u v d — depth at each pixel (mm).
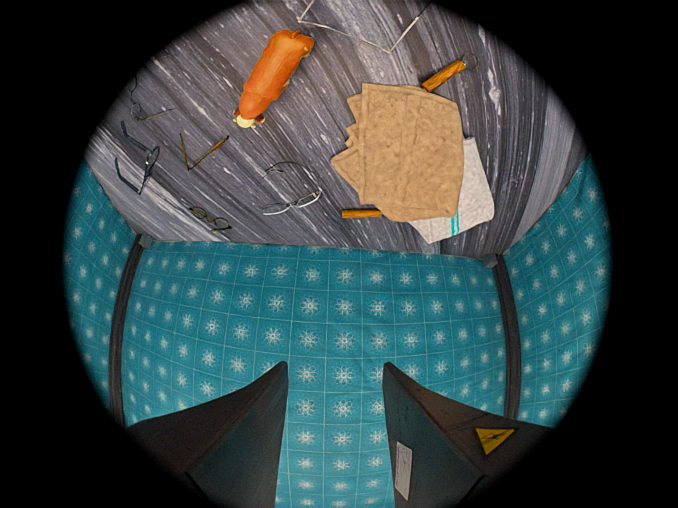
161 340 391
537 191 303
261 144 290
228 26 91
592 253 176
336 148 304
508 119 190
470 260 589
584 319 181
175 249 525
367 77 193
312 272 530
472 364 432
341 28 123
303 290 505
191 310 442
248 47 135
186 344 399
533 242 415
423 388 52
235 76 174
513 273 503
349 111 244
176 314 432
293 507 205
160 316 423
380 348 450
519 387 345
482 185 280
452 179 242
